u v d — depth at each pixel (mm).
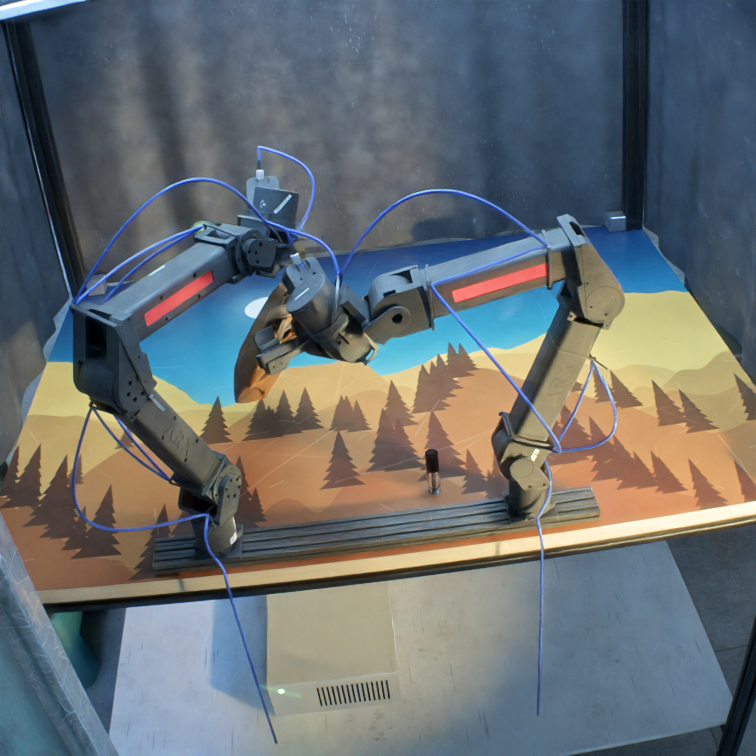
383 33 1913
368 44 1919
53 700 648
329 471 1524
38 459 1614
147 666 2034
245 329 1926
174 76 1909
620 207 2173
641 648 1963
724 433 1511
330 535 1369
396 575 1390
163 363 1845
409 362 1770
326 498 1470
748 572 2407
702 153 1720
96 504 1499
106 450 1621
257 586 1389
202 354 1860
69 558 1395
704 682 1863
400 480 1491
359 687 1866
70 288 2104
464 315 1896
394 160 2074
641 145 2041
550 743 1786
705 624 2278
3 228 1709
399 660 2005
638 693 1863
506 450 1278
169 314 1135
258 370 1340
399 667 1989
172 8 1829
